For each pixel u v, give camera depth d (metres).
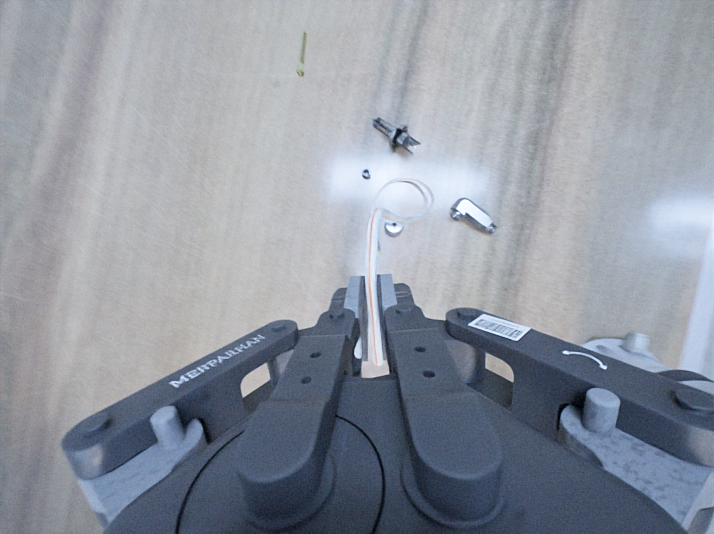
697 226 0.482
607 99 0.491
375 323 0.142
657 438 0.056
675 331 0.488
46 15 0.581
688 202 0.482
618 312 0.495
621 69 0.488
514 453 0.051
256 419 0.053
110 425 0.066
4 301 0.601
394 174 0.525
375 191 0.528
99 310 0.582
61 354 0.591
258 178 0.547
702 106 0.478
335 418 0.063
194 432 0.072
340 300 0.128
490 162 0.509
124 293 0.576
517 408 0.080
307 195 0.540
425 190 0.520
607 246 0.495
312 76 0.535
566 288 0.502
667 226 0.486
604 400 0.058
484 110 0.509
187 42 0.555
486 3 0.505
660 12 0.481
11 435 0.605
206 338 0.562
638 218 0.490
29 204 0.591
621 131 0.489
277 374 0.098
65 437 0.064
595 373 0.065
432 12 0.514
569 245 0.500
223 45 0.549
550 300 0.505
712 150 0.478
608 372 0.065
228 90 0.550
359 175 0.530
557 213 0.501
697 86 0.478
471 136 0.511
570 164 0.498
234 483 0.052
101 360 0.583
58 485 0.597
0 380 0.605
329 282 0.539
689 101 0.479
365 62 0.526
